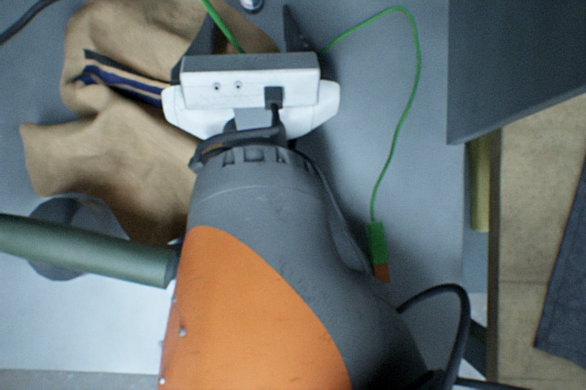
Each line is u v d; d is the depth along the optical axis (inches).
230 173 12.58
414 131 20.65
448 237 20.50
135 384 55.30
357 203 20.55
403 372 11.85
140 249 15.58
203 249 11.70
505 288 20.43
